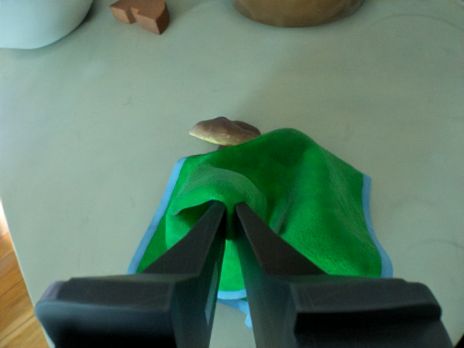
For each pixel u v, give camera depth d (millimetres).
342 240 126
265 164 179
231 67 273
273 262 73
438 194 171
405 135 198
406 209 171
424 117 203
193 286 64
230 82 262
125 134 254
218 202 115
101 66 318
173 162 227
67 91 307
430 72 224
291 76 251
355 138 206
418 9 271
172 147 235
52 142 268
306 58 260
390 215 171
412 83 222
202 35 311
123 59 316
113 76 303
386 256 129
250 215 101
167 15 330
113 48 333
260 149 172
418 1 279
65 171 245
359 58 248
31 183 246
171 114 256
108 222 209
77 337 52
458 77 215
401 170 185
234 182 123
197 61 288
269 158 176
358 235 134
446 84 214
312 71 250
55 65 342
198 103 256
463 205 163
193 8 346
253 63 270
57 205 227
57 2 299
